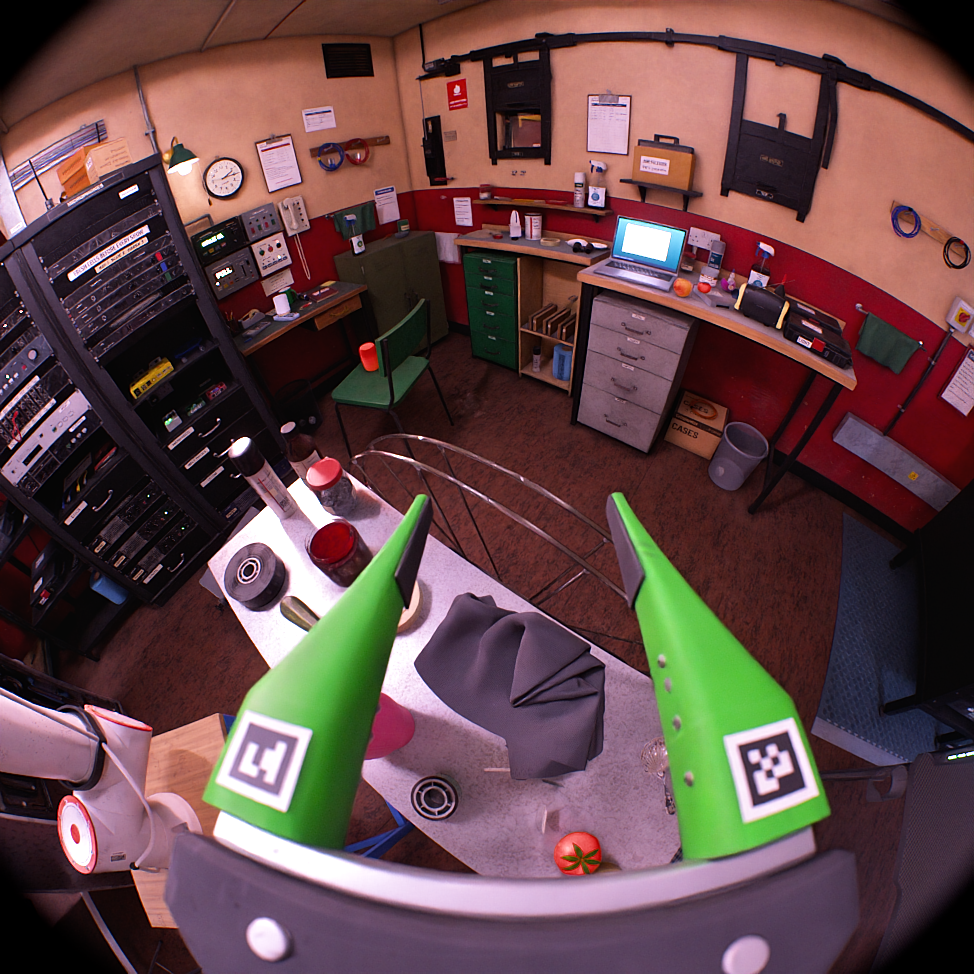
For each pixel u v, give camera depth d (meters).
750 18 0.371
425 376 2.430
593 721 0.368
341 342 2.296
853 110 0.415
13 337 0.427
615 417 1.766
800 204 0.853
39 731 0.119
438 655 0.447
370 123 1.479
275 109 1.033
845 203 0.718
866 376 1.088
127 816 0.181
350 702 0.051
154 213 0.682
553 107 1.173
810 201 0.825
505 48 0.968
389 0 0.661
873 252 0.754
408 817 0.316
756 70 0.553
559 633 0.431
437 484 1.795
